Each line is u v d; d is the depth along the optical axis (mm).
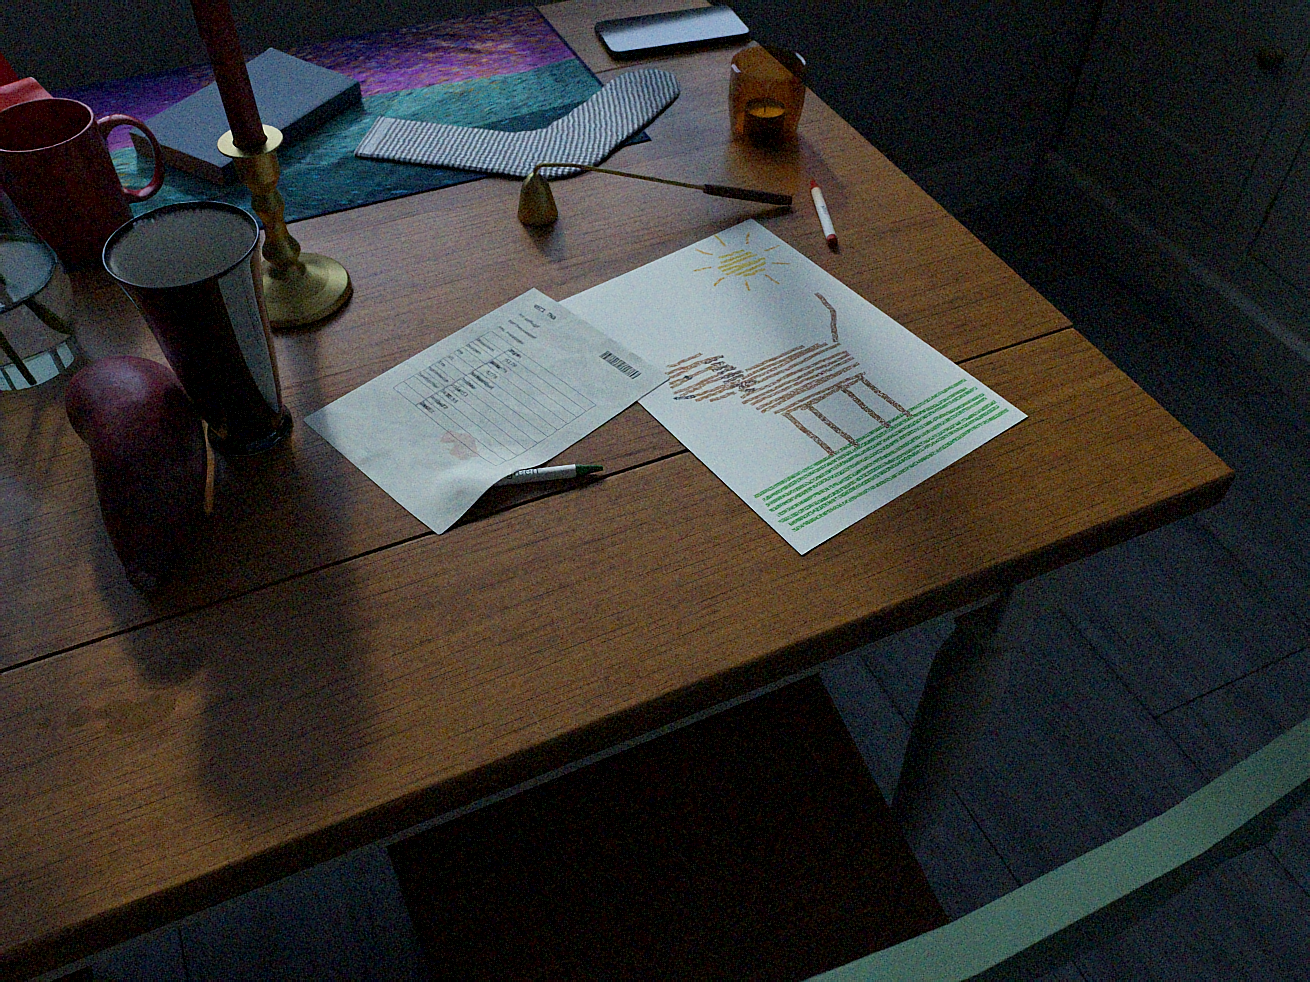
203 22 679
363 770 571
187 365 660
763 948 805
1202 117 1913
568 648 624
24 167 802
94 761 573
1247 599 1590
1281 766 430
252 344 667
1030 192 2315
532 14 1174
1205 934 1262
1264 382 1912
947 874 1307
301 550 671
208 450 728
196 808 556
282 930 1255
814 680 962
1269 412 1860
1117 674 1501
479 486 696
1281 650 1530
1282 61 1735
